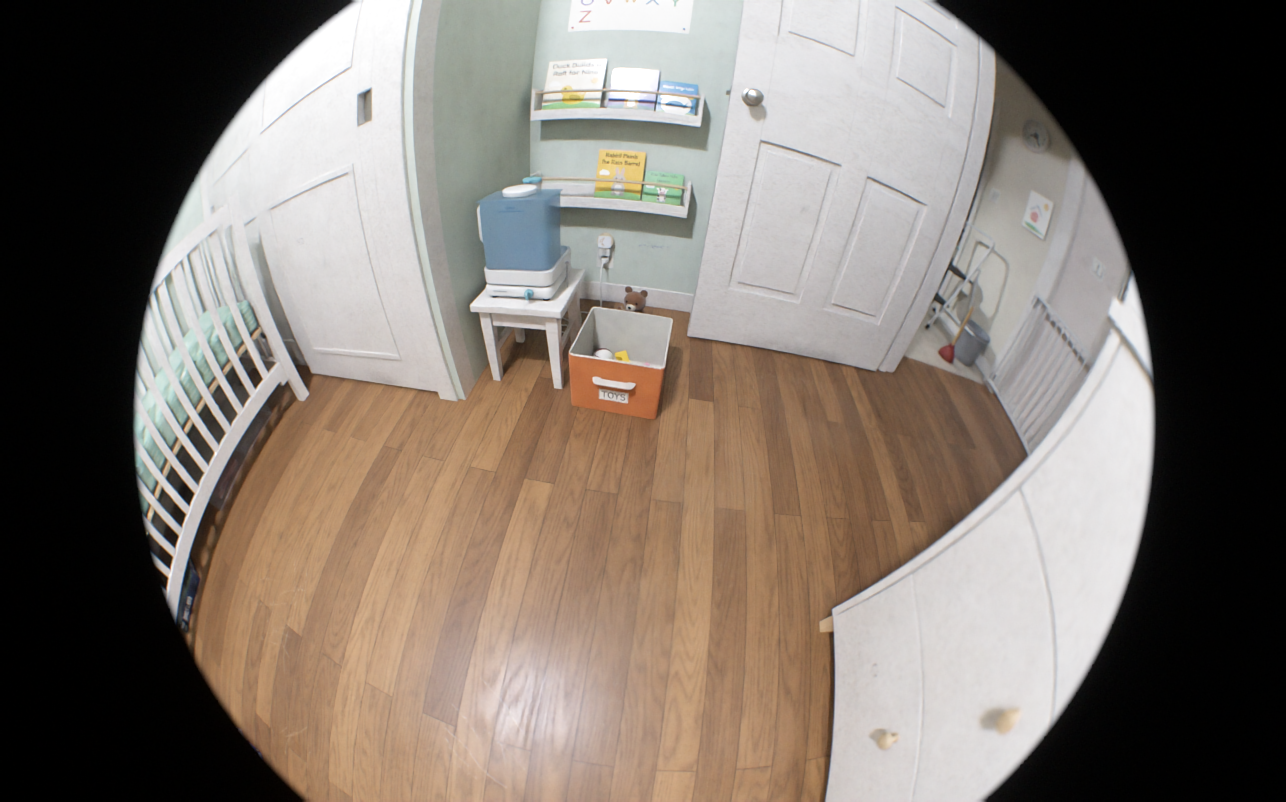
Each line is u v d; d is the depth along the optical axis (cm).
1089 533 12.2
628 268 143.6
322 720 35.1
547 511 86.8
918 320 122.8
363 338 93.7
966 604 29.8
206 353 45.3
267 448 82.4
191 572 33.4
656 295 150.8
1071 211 52.8
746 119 78.2
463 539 78.5
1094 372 13.7
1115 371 10.0
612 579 77.0
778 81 66.3
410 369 102.2
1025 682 12.9
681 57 76.3
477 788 38.1
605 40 72.1
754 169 91.3
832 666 63.3
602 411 111.0
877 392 133.1
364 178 54.7
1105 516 10.2
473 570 73.7
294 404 98.2
